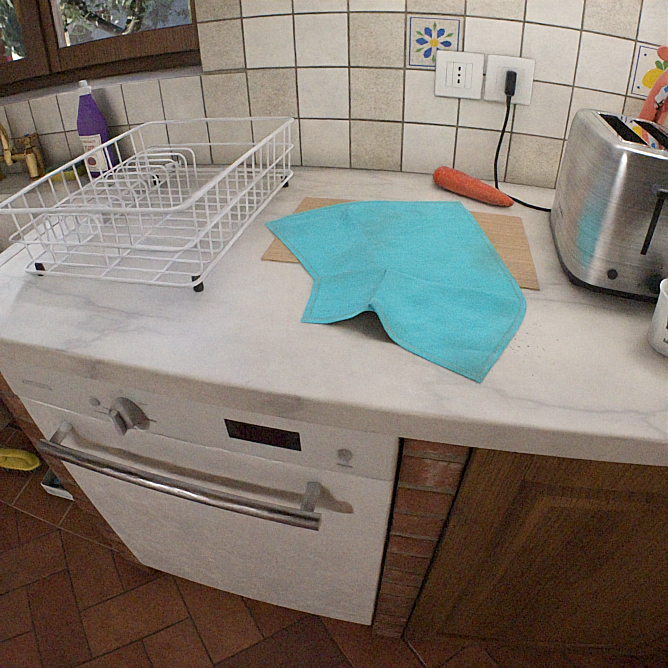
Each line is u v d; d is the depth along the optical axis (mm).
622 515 458
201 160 949
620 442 364
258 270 592
